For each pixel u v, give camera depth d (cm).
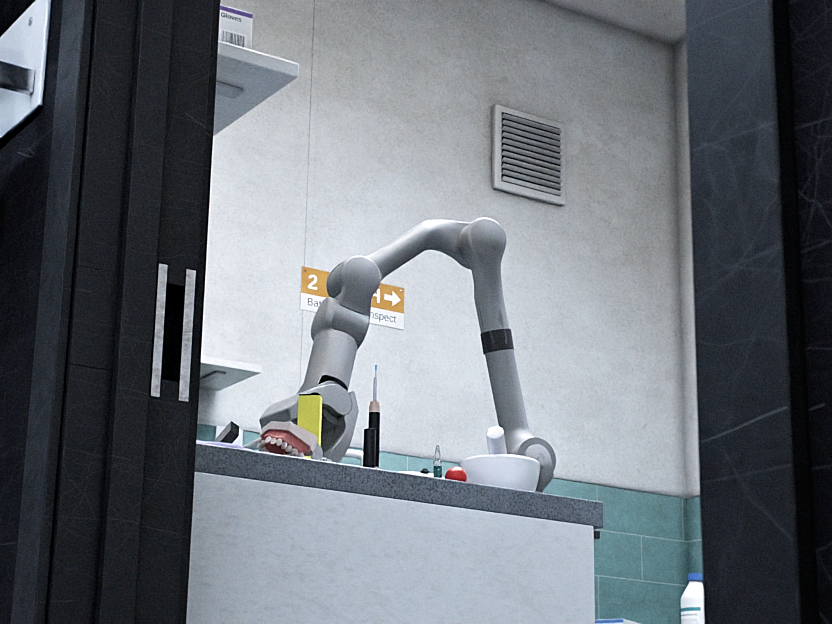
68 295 155.9
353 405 237.3
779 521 73.6
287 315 402.0
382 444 408.6
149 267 159.3
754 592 74.1
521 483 201.9
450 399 423.2
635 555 444.4
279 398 395.4
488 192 445.9
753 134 79.3
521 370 438.2
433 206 434.4
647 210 477.2
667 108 491.2
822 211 76.4
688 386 467.2
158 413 157.6
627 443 452.8
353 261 246.2
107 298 157.4
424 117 439.6
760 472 75.0
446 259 432.8
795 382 74.9
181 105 166.8
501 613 189.7
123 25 165.2
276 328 399.4
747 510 75.3
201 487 172.4
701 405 79.1
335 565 179.1
